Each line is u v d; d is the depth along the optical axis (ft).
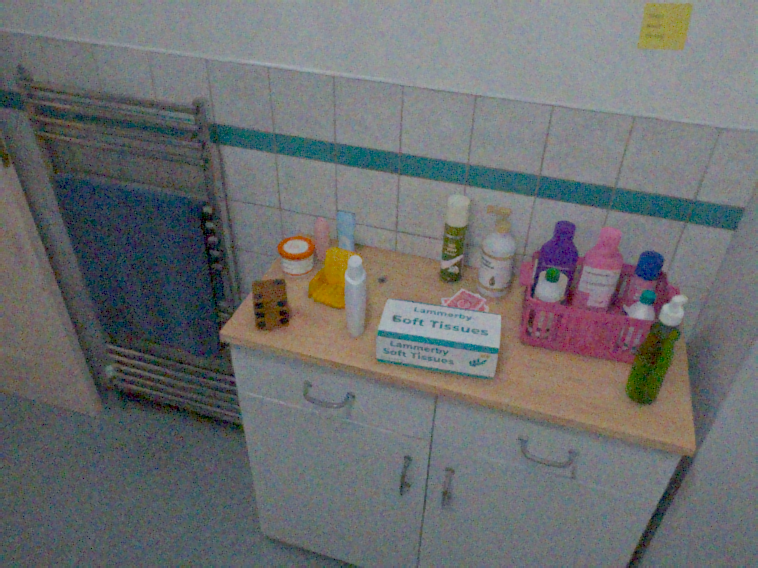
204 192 5.294
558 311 3.958
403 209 4.783
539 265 4.265
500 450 4.128
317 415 4.512
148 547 5.963
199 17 4.397
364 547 5.391
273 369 4.361
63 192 5.253
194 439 6.969
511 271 4.492
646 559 4.673
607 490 4.036
